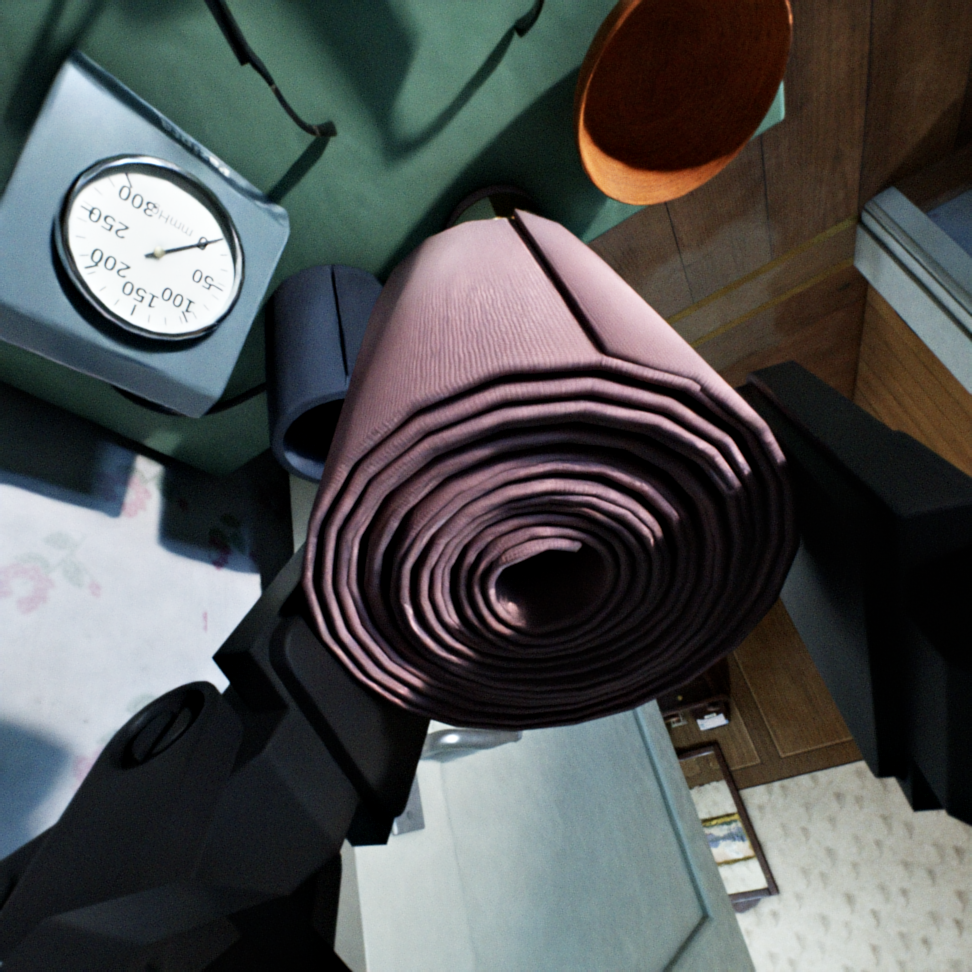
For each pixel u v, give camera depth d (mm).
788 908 3079
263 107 306
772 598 60
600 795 819
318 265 393
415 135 335
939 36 1063
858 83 1115
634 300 63
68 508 444
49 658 385
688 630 62
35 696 368
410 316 65
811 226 1407
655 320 59
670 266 1422
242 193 325
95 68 271
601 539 56
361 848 396
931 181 1311
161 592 485
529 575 69
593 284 61
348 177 348
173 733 51
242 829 52
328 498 50
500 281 63
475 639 63
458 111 329
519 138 350
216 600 533
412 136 335
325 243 382
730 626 64
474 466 51
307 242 379
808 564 55
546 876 606
